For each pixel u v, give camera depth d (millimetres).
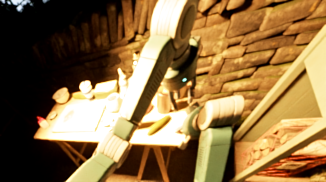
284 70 996
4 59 1782
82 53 1364
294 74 651
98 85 997
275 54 953
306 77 657
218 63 1075
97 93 966
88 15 1174
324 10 753
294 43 880
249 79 1112
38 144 2424
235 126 1337
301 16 788
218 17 901
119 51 1244
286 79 677
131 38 1140
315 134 490
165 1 226
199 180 366
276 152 641
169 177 1336
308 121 681
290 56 929
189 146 1409
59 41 1325
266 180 960
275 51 939
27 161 2301
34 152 2352
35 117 2642
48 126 1082
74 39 1260
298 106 778
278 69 1002
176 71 318
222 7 830
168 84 353
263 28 869
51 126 1080
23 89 2103
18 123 3053
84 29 1174
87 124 893
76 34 1229
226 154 304
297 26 820
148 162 1493
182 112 694
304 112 797
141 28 1041
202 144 335
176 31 231
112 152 341
